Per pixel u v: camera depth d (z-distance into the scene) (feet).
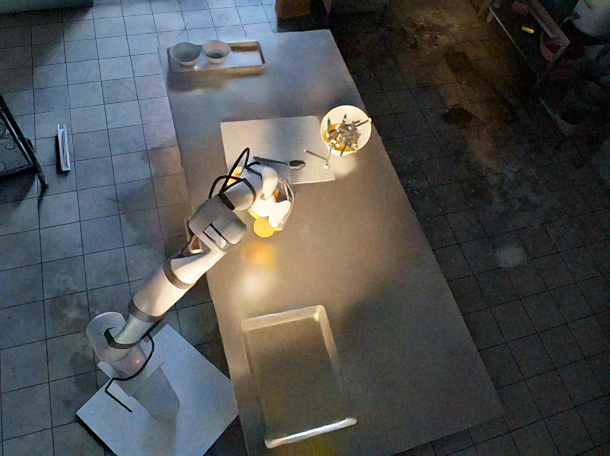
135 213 8.407
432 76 11.209
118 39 10.412
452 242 9.023
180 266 3.423
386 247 5.649
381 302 5.298
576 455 7.400
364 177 6.107
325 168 6.079
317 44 7.212
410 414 4.749
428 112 10.609
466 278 8.686
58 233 8.024
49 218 8.133
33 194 8.311
